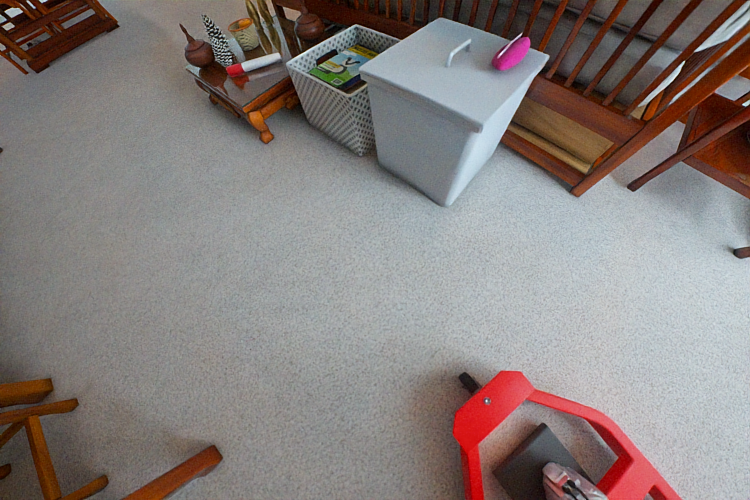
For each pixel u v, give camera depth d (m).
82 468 0.537
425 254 0.719
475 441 0.455
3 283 0.791
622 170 0.794
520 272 0.678
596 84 0.503
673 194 0.742
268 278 0.722
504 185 0.794
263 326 0.668
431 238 0.737
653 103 0.520
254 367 0.625
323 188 0.834
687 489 0.443
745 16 0.317
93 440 0.564
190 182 0.905
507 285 0.667
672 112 0.430
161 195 0.893
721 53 0.396
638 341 0.576
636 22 0.384
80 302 0.734
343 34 0.792
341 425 0.561
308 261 0.735
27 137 1.194
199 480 0.522
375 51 0.805
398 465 0.519
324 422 0.566
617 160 0.580
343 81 0.736
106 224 0.861
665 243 0.676
